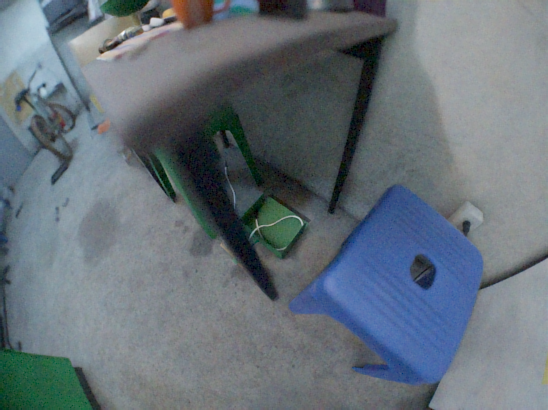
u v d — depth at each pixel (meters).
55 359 0.304
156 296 0.675
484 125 0.286
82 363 0.430
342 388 0.496
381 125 0.495
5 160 0.952
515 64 0.158
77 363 0.420
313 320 0.642
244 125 0.941
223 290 0.706
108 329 0.560
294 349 0.586
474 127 0.308
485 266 0.480
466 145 0.349
